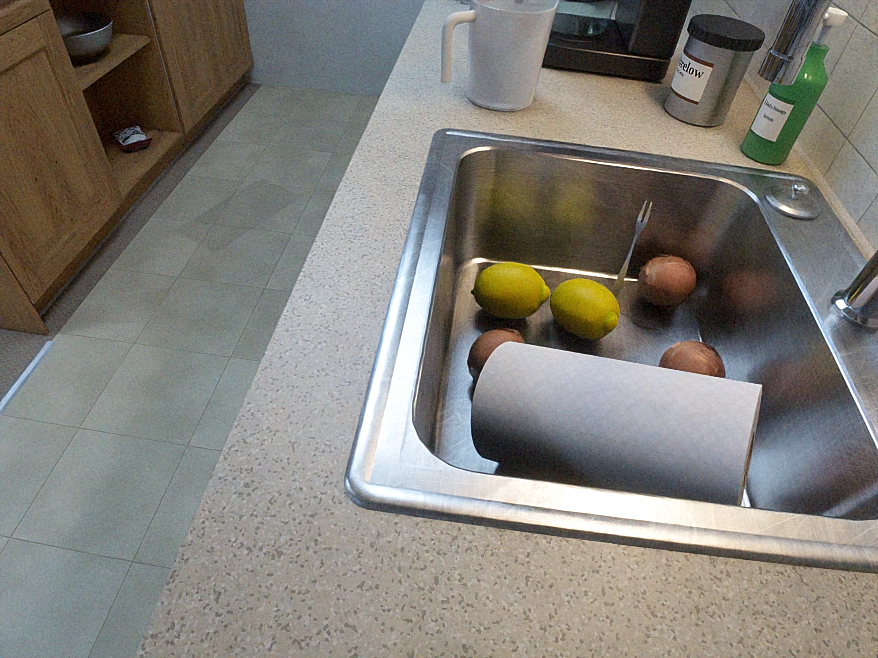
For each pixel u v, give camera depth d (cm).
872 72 61.9
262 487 36.3
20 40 134.9
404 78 83.0
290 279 184.0
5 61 131.4
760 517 36.6
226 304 174.2
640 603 32.6
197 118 232.0
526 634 31.0
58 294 171.9
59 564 116.2
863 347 48.7
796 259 57.3
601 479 45.4
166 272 182.7
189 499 129.0
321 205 214.4
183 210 207.0
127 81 208.5
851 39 66.3
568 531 35.2
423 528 35.1
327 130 256.5
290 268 187.8
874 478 41.2
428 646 30.3
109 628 108.5
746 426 39.3
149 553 119.6
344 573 32.8
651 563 34.3
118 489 129.3
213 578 32.0
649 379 45.1
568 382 47.4
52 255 158.8
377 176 63.3
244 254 191.4
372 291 49.9
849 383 45.9
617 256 78.1
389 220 57.5
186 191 215.8
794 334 54.2
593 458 44.9
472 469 57.2
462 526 35.3
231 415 145.9
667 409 42.4
